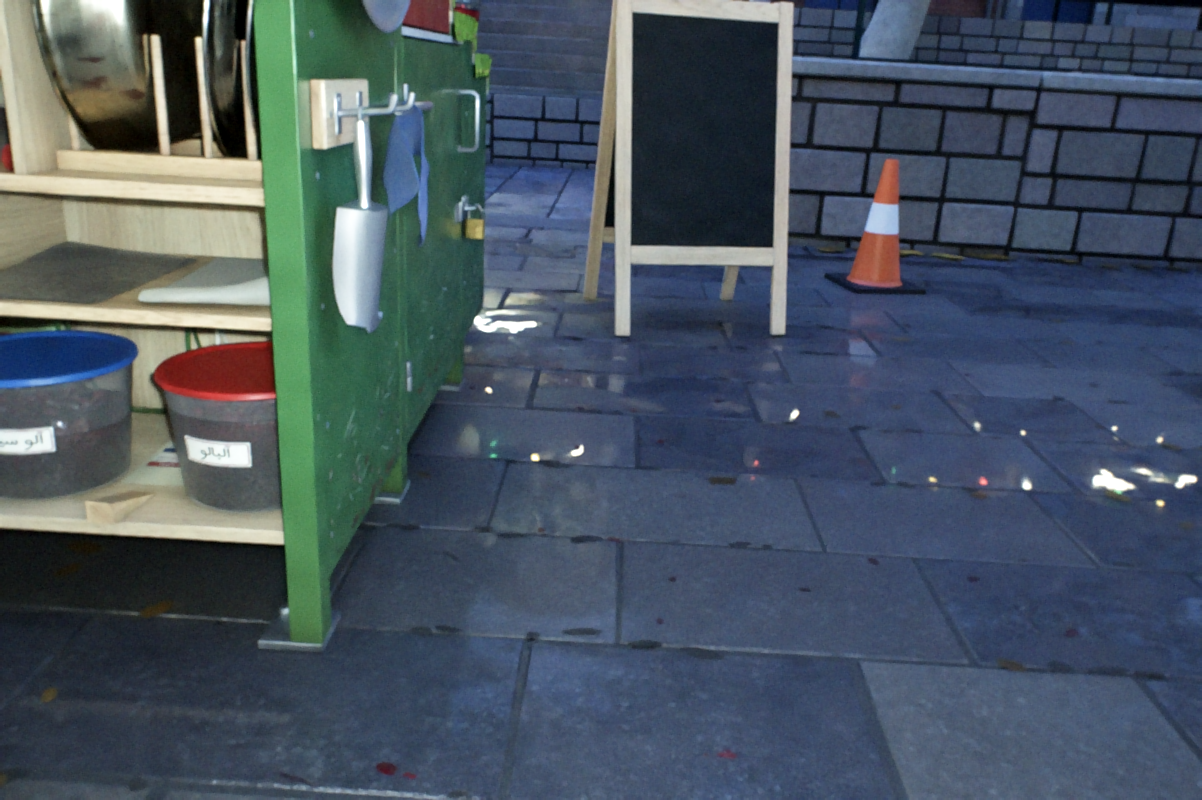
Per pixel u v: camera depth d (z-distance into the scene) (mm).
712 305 3067
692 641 1237
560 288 3183
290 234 1003
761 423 2038
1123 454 1982
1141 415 2237
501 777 986
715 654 1211
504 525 1522
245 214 1426
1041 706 1147
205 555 1379
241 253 1445
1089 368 2603
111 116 1086
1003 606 1366
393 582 1337
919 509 1668
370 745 1017
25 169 1034
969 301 3343
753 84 2648
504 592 1328
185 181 1054
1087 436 2074
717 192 2658
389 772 978
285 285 1021
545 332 2643
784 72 2660
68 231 1440
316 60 1017
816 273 3677
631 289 3223
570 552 1448
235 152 1147
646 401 2132
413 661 1163
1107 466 1912
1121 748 1081
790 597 1357
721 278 3489
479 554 1427
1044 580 1447
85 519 1165
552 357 2420
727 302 3120
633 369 2361
